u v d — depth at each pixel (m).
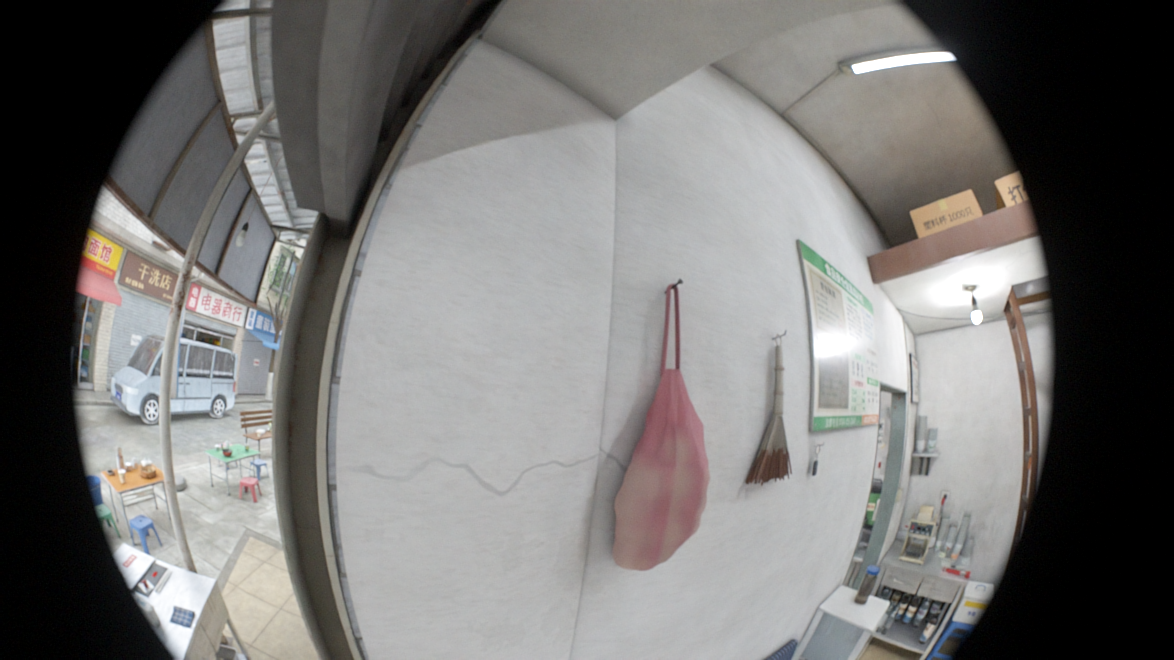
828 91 0.540
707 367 0.454
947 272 0.496
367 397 0.217
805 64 0.482
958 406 0.758
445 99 0.256
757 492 0.469
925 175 0.531
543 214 0.344
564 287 0.358
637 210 0.451
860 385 0.653
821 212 0.722
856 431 0.646
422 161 0.247
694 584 0.411
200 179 0.473
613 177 0.437
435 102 0.249
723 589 0.430
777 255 0.563
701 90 0.607
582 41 0.286
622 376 0.408
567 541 0.341
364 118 0.118
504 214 0.310
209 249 0.786
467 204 0.281
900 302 0.937
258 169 1.264
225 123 0.440
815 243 0.654
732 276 0.498
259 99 0.641
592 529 0.372
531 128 0.337
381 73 0.097
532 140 0.337
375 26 0.051
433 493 0.246
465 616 0.243
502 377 0.302
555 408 0.341
